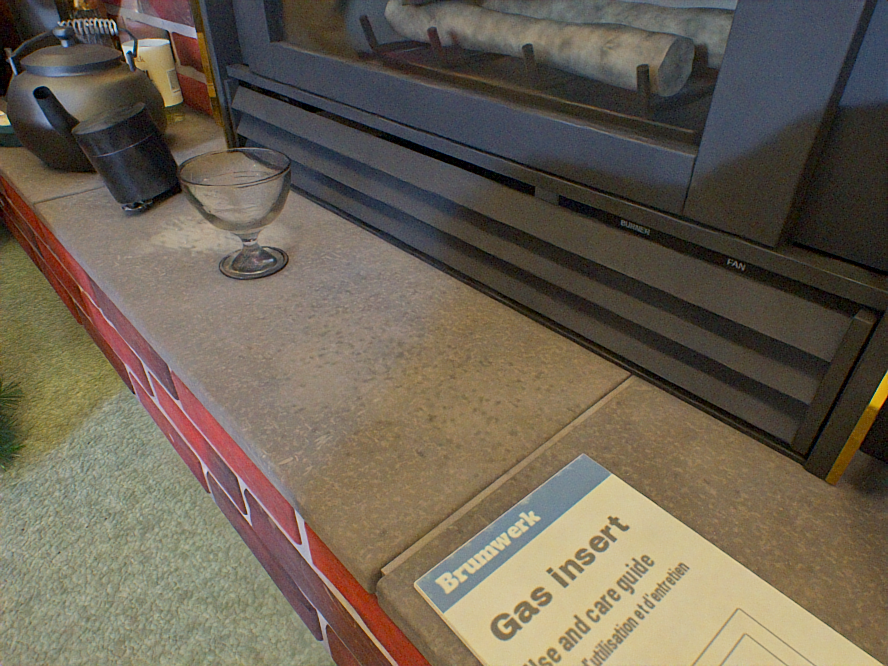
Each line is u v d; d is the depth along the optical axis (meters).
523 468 0.376
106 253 0.610
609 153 0.401
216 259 0.600
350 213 0.662
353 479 0.368
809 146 0.312
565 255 0.472
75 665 0.503
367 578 0.319
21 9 0.925
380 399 0.429
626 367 0.455
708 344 0.398
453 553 0.321
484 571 0.313
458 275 0.567
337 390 0.437
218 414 0.424
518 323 0.509
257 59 0.697
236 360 0.465
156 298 0.539
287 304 0.532
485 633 0.286
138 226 0.662
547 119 0.428
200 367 0.458
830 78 0.294
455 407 0.422
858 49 0.294
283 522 0.430
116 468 0.681
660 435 0.400
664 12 0.548
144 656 0.510
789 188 0.327
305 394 0.433
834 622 0.295
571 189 0.437
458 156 0.511
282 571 0.506
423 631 0.291
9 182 0.799
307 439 0.396
